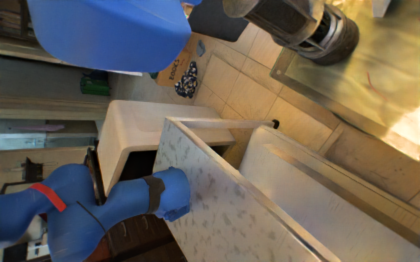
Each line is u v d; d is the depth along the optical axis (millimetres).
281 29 302
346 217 786
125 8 95
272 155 1037
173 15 120
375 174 977
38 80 4106
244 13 244
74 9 87
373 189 816
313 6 296
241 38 1637
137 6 102
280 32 316
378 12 336
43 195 492
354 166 1042
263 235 488
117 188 617
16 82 3786
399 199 763
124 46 110
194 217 700
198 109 1667
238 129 1645
